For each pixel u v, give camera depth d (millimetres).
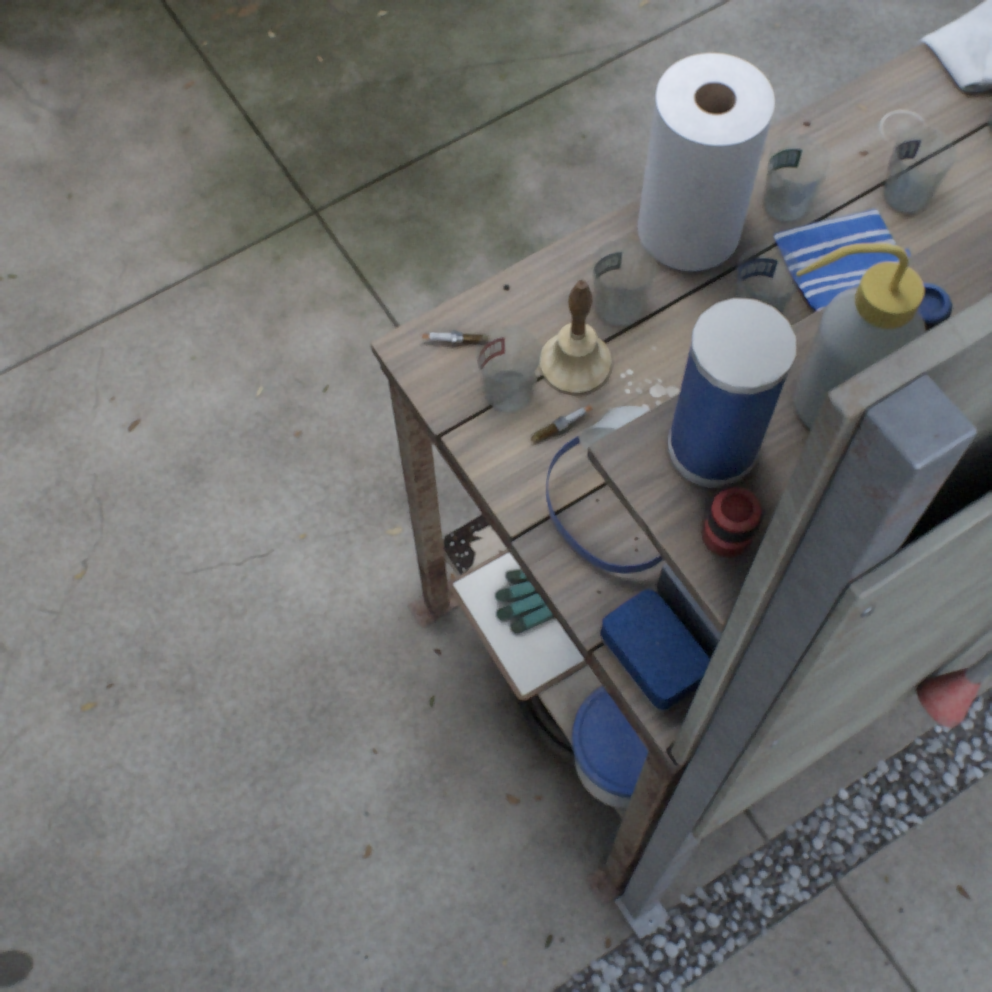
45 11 2948
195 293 2625
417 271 2640
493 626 2084
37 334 2589
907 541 1026
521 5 2937
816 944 2089
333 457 2466
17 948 2102
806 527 796
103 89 2851
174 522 2414
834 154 1678
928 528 1033
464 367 1552
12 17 2942
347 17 2929
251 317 2599
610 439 1050
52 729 2252
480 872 2142
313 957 2090
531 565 1445
